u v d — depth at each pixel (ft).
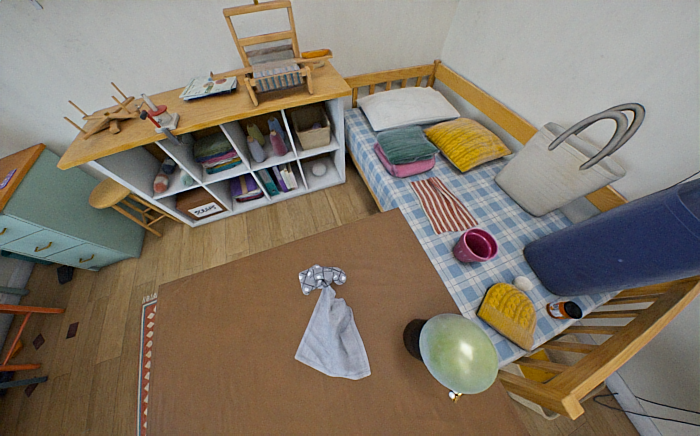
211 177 3.764
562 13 2.190
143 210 4.749
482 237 2.334
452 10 3.500
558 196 2.400
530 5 2.460
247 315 1.449
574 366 1.527
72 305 3.700
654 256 1.310
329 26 3.154
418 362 1.283
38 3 1.731
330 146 4.168
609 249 1.585
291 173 4.521
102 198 3.288
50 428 2.641
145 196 3.423
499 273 2.409
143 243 4.455
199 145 3.514
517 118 3.074
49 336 3.374
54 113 2.645
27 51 1.988
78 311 3.640
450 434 1.088
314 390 1.214
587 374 1.374
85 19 2.038
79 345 3.317
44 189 2.764
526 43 2.689
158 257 4.262
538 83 2.738
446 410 1.147
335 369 1.232
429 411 1.148
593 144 2.381
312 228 4.592
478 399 1.169
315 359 1.299
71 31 2.060
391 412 1.151
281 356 1.312
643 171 2.012
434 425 1.112
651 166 1.937
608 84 2.055
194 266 4.143
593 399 2.818
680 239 1.150
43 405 2.794
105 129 2.521
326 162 5.583
